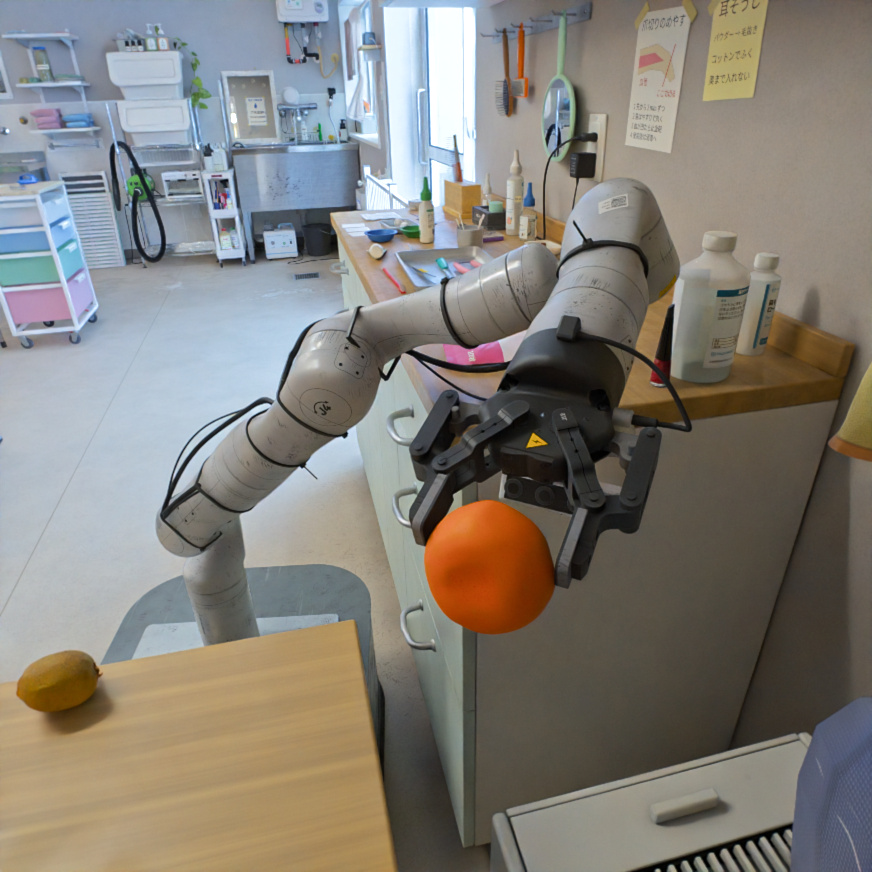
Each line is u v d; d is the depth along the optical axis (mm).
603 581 783
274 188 4770
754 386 701
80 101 4706
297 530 1889
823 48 695
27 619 1583
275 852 399
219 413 2611
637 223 458
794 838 131
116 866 393
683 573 811
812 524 808
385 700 1348
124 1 4491
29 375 3036
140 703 502
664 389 700
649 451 343
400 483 1171
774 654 912
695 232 964
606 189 486
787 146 766
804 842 125
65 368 3105
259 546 1825
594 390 381
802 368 743
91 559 1789
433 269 1204
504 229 1547
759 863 572
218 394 2781
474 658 797
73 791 438
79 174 4881
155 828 414
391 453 1249
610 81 1144
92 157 4892
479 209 1572
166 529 890
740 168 850
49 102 4664
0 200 3009
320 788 437
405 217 1739
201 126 4969
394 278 1132
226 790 437
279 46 4841
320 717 488
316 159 4744
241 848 402
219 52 4769
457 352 786
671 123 982
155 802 430
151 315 3849
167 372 3024
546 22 1352
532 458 356
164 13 4578
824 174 718
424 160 3507
